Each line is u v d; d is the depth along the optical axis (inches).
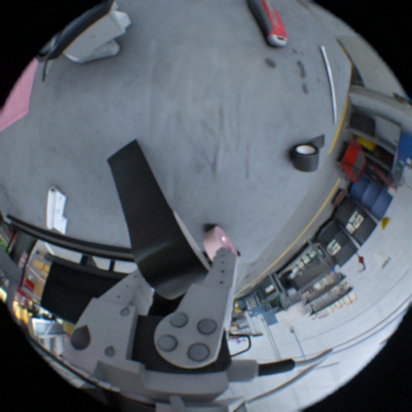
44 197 4.32
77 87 2.33
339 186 62.78
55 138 3.12
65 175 4.38
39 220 4.84
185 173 6.29
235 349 155.25
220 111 4.88
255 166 6.89
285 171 7.53
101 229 6.98
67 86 1.99
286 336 90.78
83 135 3.80
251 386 69.65
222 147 5.90
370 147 31.31
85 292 12.65
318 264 89.07
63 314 7.03
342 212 68.07
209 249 7.21
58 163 3.87
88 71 2.11
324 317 64.25
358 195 56.91
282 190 8.46
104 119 3.81
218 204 7.89
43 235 5.48
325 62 2.88
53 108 2.20
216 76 3.88
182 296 19.84
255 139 5.95
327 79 3.74
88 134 3.88
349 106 29.13
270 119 5.41
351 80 16.91
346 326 36.90
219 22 2.01
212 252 7.10
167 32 2.12
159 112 4.38
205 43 2.80
